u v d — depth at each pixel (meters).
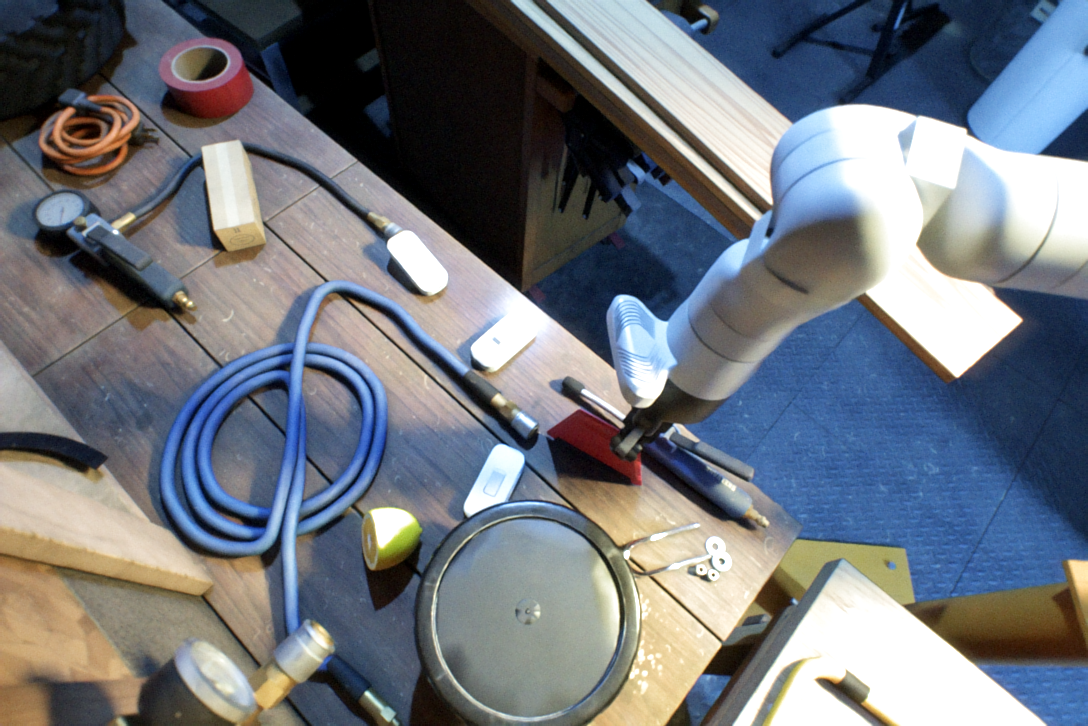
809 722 0.587
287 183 0.837
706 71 0.884
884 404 1.745
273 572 0.615
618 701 0.584
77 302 0.735
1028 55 2.024
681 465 0.666
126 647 0.396
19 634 0.313
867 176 0.285
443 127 1.517
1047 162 0.302
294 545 0.609
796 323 0.370
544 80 1.075
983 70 2.415
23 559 0.376
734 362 0.409
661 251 1.933
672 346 0.436
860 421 1.716
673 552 0.651
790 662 0.610
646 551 0.649
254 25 1.623
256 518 0.626
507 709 0.473
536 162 1.291
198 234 0.790
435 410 0.704
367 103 2.137
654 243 1.945
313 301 0.731
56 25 0.798
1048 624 0.807
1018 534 1.600
